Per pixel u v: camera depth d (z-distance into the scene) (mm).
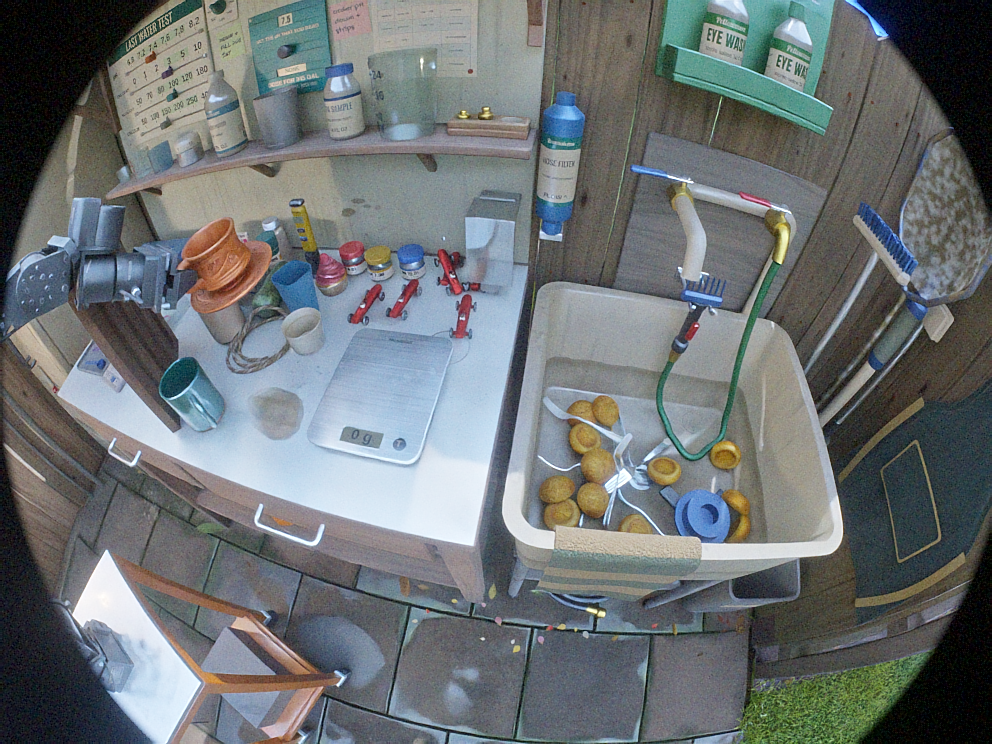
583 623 1110
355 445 499
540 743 852
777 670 827
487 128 511
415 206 710
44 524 784
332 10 406
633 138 567
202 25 371
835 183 512
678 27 390
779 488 643
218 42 416
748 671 959
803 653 775
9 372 642
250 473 477
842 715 715
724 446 815
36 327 448
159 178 545
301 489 472
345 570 1179
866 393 707
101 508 1123
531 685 979
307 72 491
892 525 542
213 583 1065
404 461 489
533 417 587
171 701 298
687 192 536
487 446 528
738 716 841
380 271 704
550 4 410
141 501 1200
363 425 518
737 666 967
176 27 354
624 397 966
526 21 424
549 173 561
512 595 1131
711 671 970
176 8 317
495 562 1236
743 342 696
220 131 497
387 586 1161
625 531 719
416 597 1146
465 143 502
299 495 466
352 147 513
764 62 388
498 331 661
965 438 379
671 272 747
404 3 406
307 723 816
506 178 643
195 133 530
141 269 311
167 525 1164
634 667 1007
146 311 497
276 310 660
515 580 903
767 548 452
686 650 1030
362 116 520
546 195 592
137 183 555
